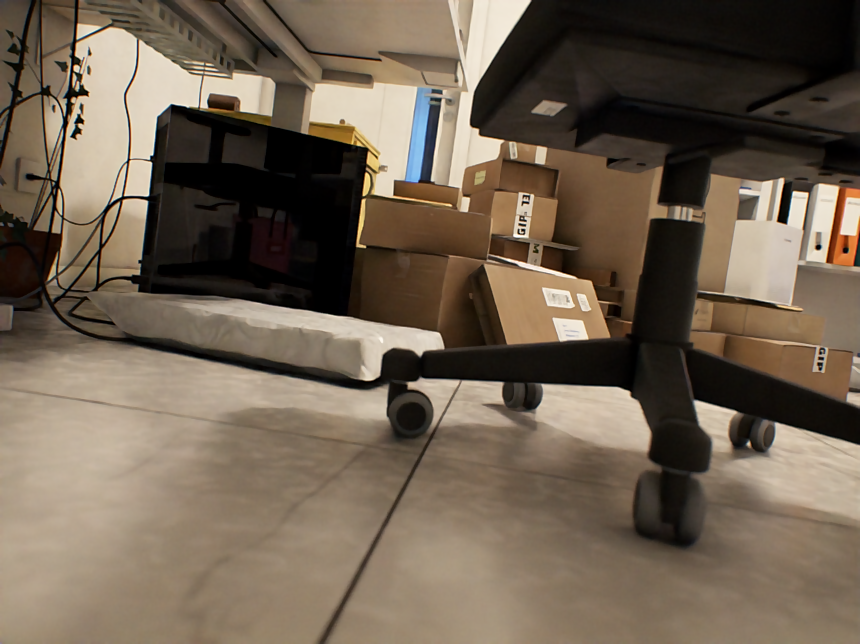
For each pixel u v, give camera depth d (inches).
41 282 47.22
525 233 86.15
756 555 22.82
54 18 81.18
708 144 28.54
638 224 79.98
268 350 45.59
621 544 22.01
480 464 29.40
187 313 48.28
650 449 22.58
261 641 13.79
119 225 99.43
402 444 30.78
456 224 61.62
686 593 18.97
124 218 100.42
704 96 27.62
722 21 23.49
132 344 48.67
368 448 29.32
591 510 25.06
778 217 124.89
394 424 31.99
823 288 131.66
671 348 31.78
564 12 23.02
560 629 15.94
